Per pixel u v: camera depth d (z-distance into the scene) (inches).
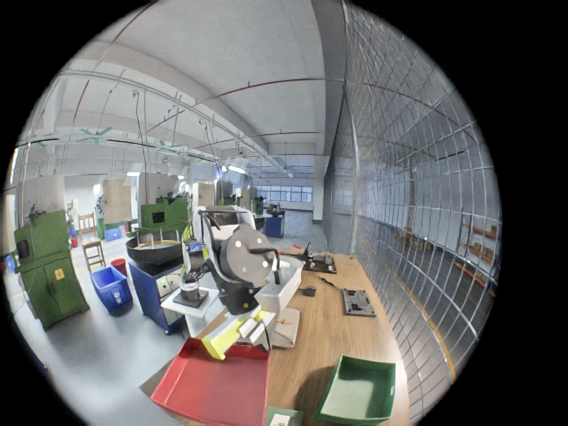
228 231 8.34
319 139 203.54
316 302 20.72
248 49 63.19
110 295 46.31
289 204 712.95
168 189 95.81
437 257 96.83
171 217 91.48
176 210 94.65
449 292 37.05
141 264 45.46
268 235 193.89
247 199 210.66
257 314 8.25
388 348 9.35
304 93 123.99
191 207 315.90
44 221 20.26
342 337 13.30
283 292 6.45
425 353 17.05
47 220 21.84
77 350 17.34
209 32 38.58
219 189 152.12
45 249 21.00
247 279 6.40
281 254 38.26
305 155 301.96
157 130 191.70
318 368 9.98
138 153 261.97
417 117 59.30
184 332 46.29
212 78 102.43
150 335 40.76
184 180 418.53
